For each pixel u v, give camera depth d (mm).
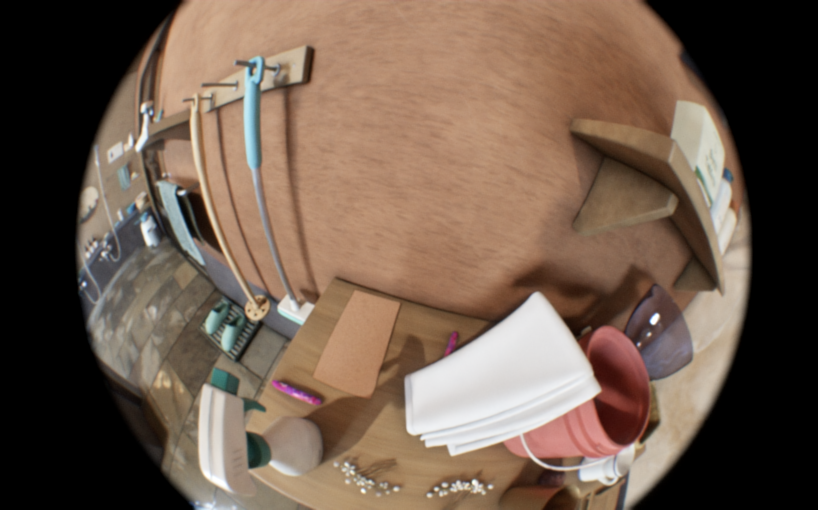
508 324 192
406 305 394
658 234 172
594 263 257
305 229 357
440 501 109
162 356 366
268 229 284
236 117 225
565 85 130
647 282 233
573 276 284
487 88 166
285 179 296
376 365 283
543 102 155
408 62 163
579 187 200
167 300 659
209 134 251
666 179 55
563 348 131
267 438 79
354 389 243
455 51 145
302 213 335
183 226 356
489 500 101
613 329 156
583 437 72
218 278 794
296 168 279
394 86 185
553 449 104
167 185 280
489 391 158
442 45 143
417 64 164
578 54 94
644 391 77
